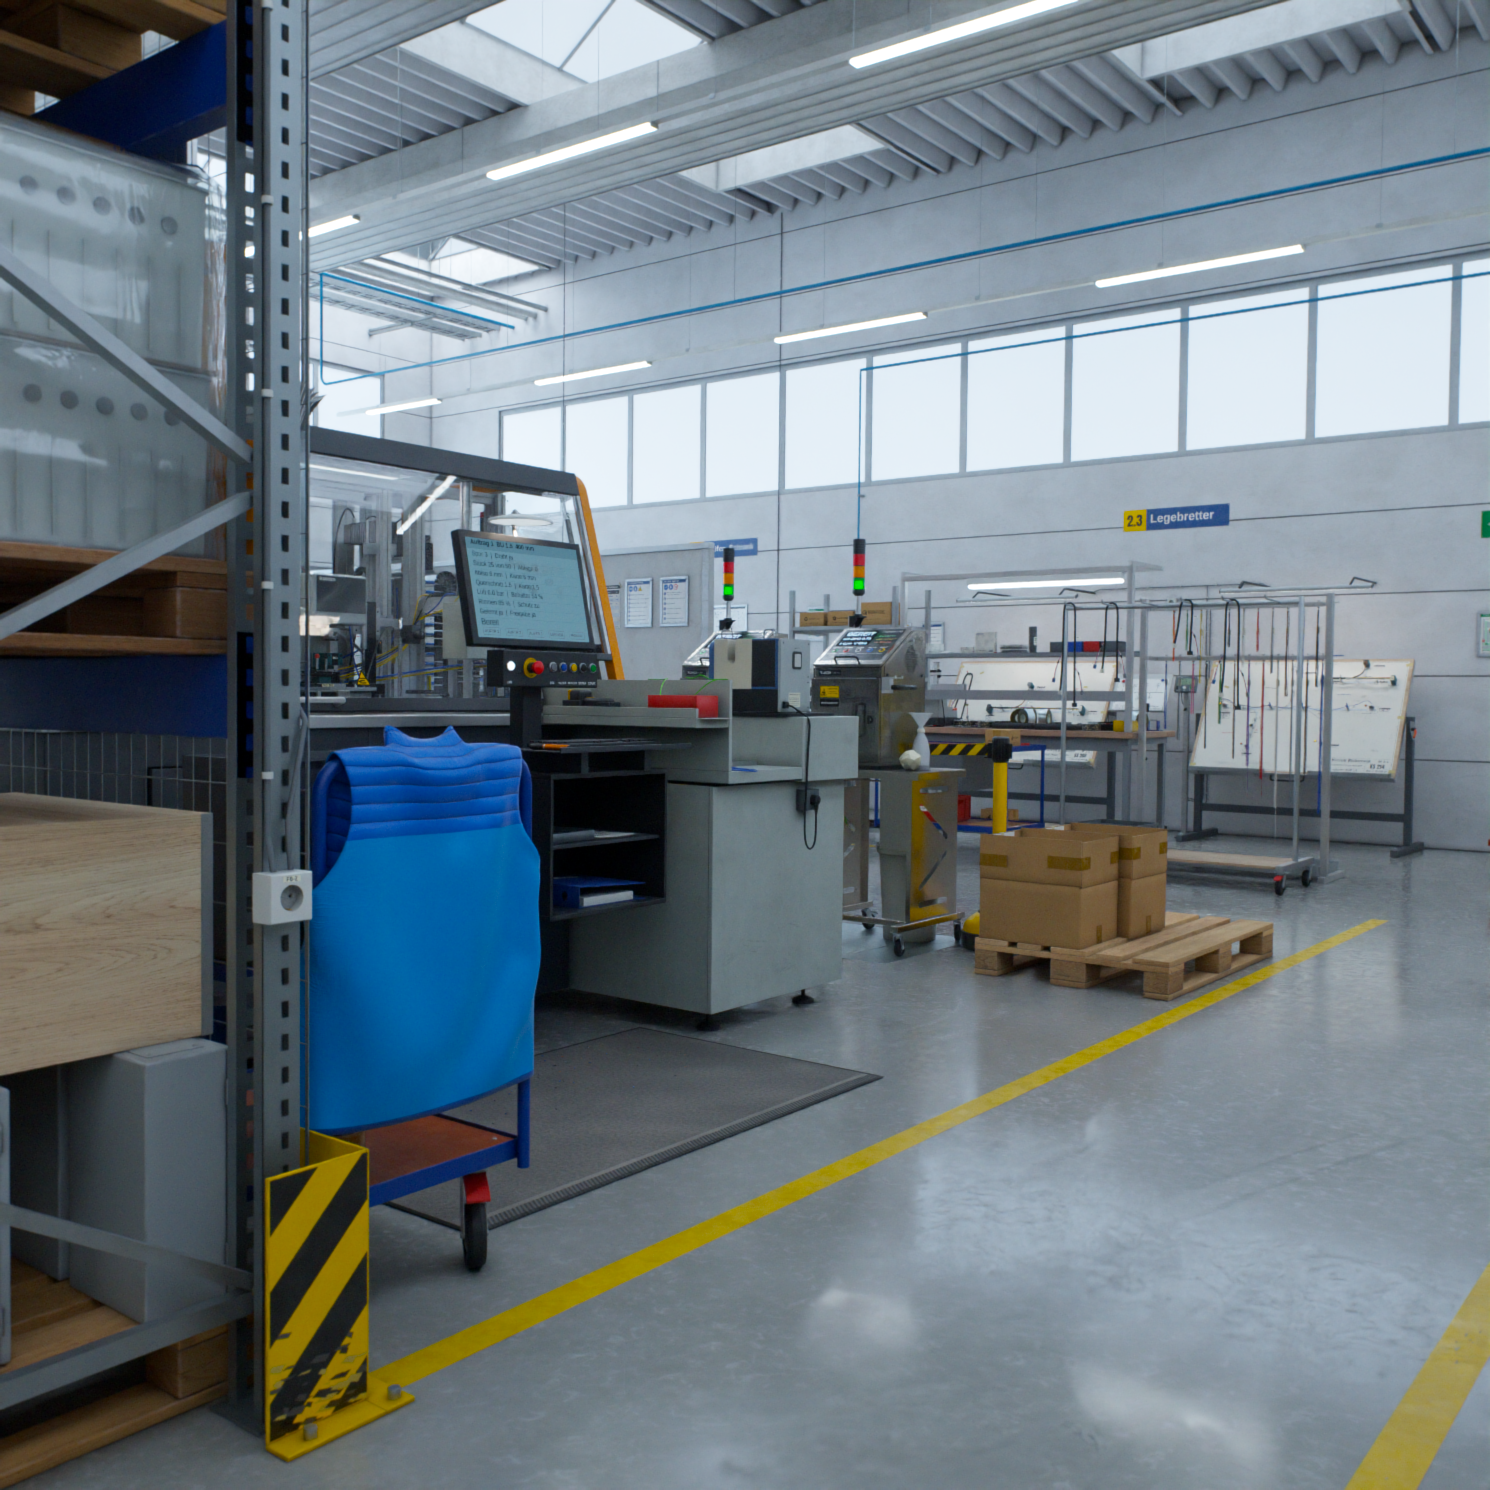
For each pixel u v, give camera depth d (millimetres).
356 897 2357
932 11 9413
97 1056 2221
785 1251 2836
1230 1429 2164
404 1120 2469
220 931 2511
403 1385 2272
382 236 12295
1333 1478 2031
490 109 11990
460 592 4131
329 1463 2042
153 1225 2152
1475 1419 2202
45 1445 2041
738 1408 2211
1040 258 12527
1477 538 10455
